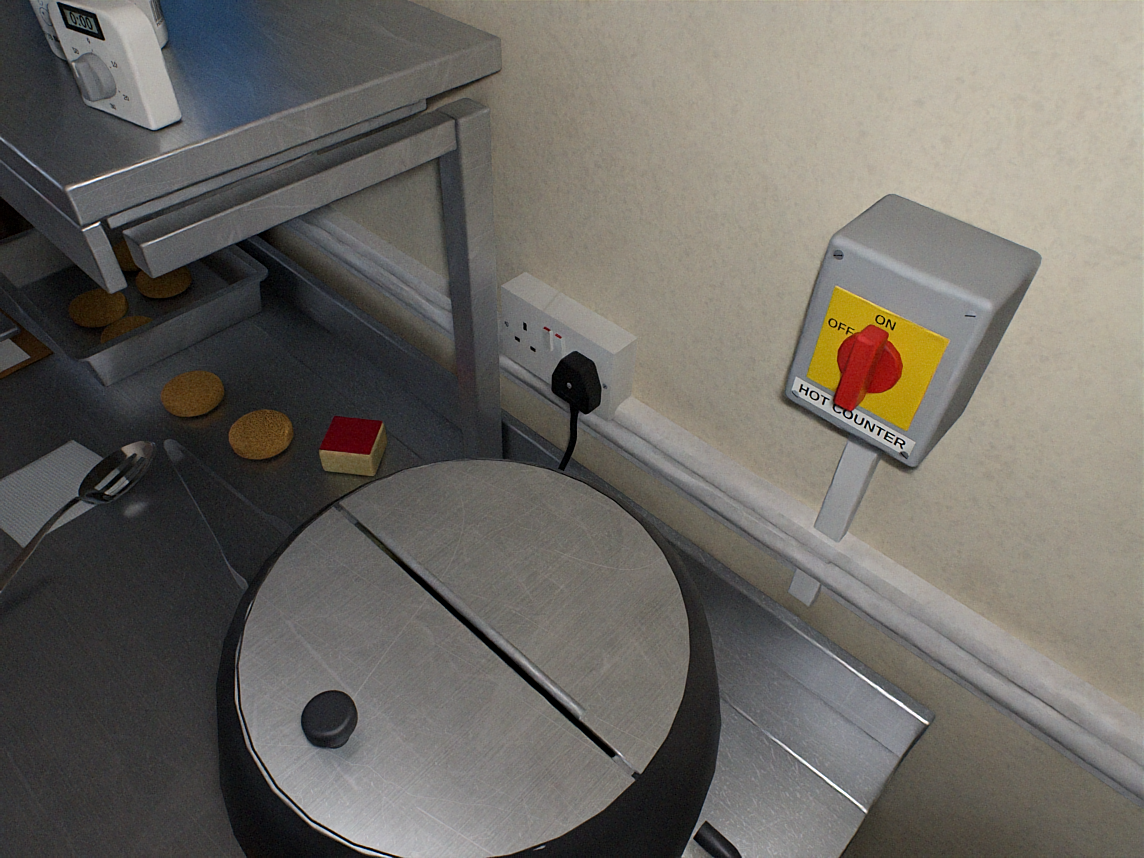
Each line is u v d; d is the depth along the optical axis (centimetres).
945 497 60.3
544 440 89.2
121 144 47.1
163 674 75.8
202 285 117.9
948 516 61.0
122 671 75.9
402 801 42.0
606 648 48.6
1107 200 43.1
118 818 66.9
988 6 42.3
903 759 80.0
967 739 72.1
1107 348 47.0
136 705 73.6
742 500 72.8
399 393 103.7
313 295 109.1
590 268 74.5
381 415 100.8
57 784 68.6
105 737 71.5
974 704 69.3
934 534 62.8
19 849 65.0
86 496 88.2
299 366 106.6
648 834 43.9
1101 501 52.0
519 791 42.6
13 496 89.6
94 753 70.5
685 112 58.6
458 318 78.4
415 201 88.7
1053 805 69.0
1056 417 51.2
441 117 63.4
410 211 90.4
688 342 70.6
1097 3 39.2
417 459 95.9
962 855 81.4
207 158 48.6
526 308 78.7
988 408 54.2
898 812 85.2
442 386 96.9
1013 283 44.3
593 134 65.8
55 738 71.3
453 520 54.9
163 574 83.5
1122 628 55.7
